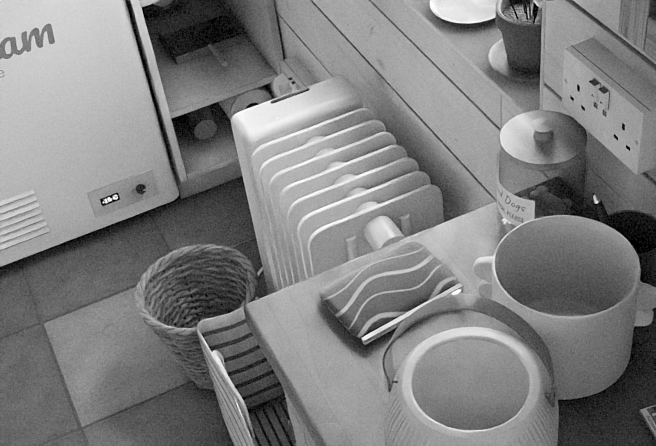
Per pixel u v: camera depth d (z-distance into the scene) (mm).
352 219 1720
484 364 1137
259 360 2129
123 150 2488
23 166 2400
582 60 1231
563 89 1290
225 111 2680
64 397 2304
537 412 1013
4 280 2582
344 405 1220
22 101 2301
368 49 1979
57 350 2403
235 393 1786
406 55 1818
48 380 2343
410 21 1746
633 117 1172
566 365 1127
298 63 2412
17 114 2314
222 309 2290
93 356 2379
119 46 2320
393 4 1786
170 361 2344
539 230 1191
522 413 1007
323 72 2289
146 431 2217
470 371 1143
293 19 2344
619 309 1087
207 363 2063
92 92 2360
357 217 1722
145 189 2564
